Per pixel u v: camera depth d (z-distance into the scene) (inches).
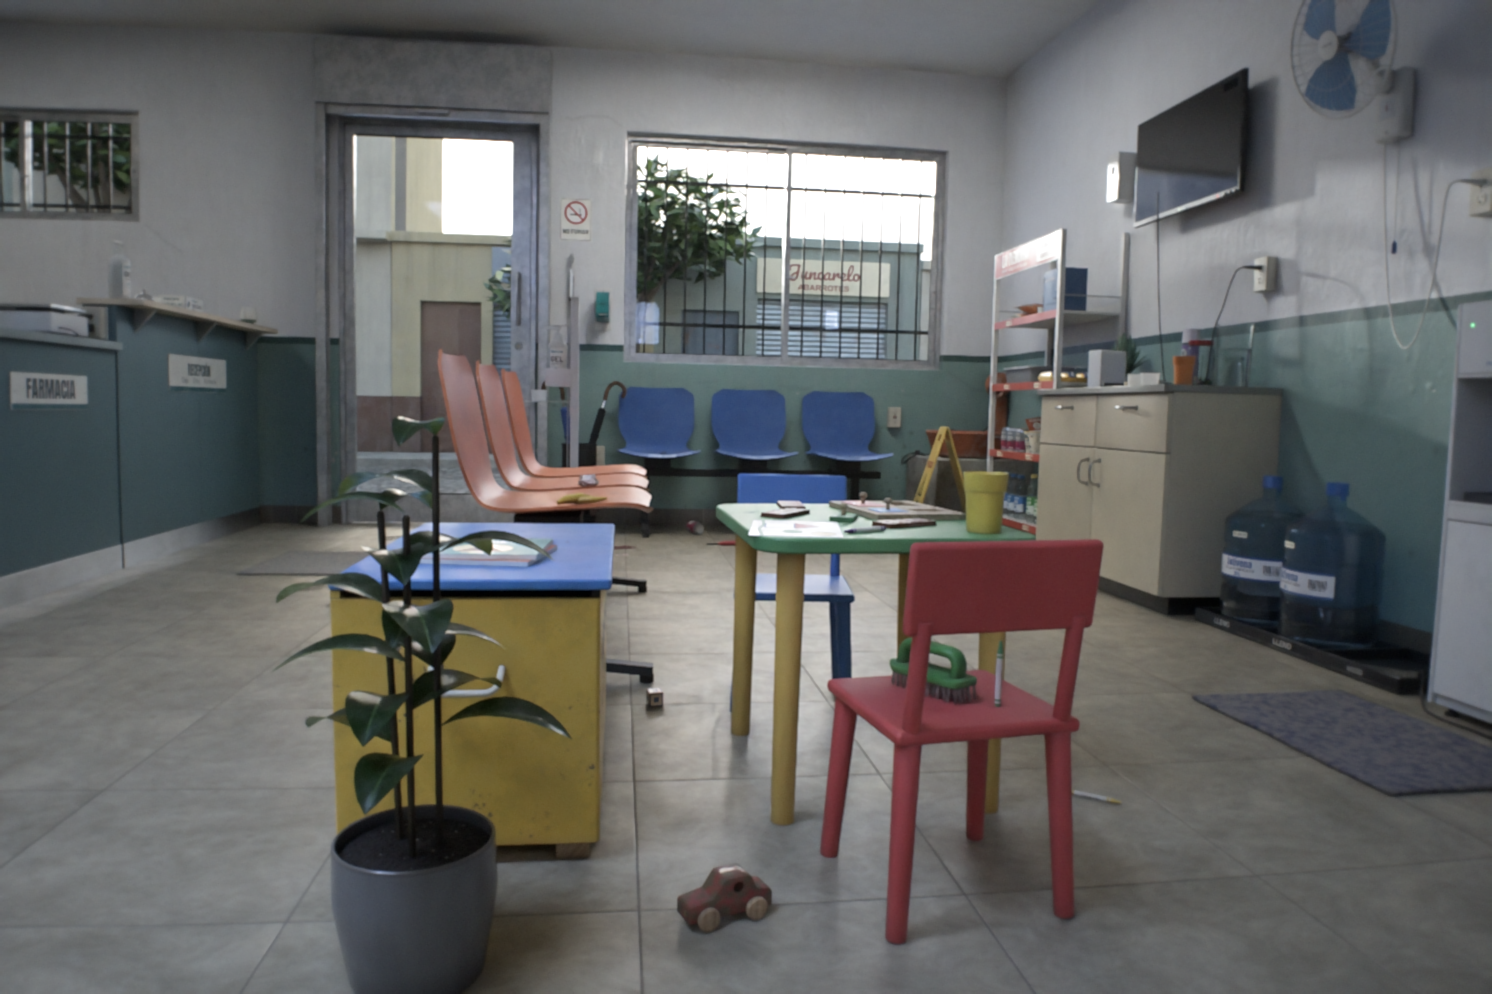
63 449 131.41
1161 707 88.34
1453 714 85.81
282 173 204.01
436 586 42.84
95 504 140.00
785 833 60.44
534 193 211.13
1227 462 128.44
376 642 42.35
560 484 119.12
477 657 54.04
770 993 43.46
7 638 103.13
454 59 199.98
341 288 207.50
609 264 214.70
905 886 47.65
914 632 46.31
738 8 187.56
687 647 107.85
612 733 78.58
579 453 205.83
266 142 203.04
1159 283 159.07
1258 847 59.09
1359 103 114.28
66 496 132.29
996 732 48.68
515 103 202.36
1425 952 46.91
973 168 223.63
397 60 198.50
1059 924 49.82
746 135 216.21
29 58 195.25
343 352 208.68
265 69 201.75
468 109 202.45
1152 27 160.76
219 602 125.42
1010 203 221.33
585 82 210.67
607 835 59.58
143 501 154.74
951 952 47.10
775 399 219.65
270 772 68.05
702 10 188.85
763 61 215.31
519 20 195.03
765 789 67.53
